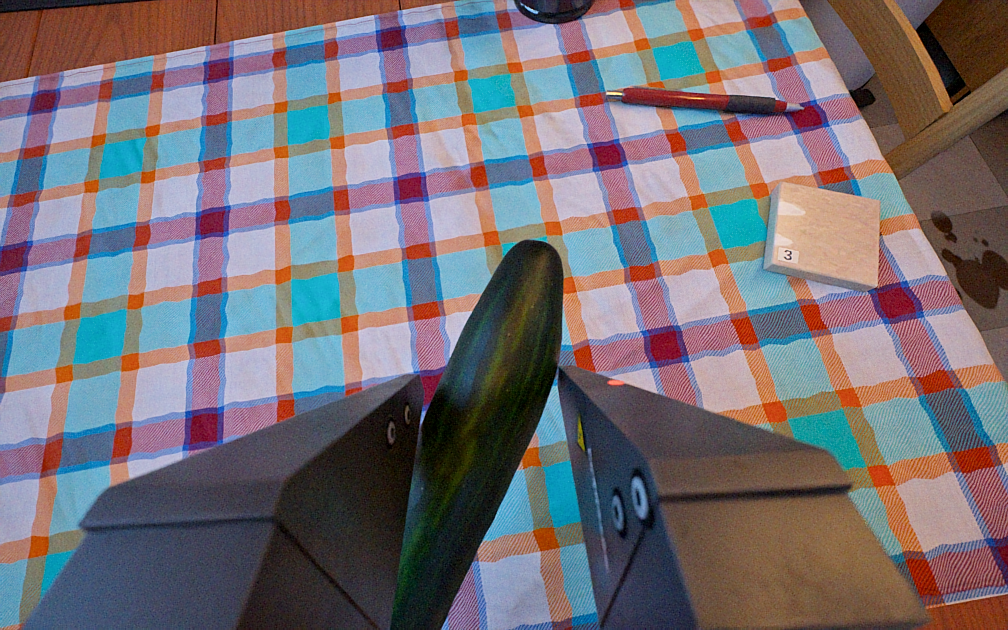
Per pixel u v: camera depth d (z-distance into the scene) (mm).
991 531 217
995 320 991
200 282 281
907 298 254
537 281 134
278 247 286
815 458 55
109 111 330
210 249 288
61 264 290
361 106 320
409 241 283
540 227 282
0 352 273
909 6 939
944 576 212
